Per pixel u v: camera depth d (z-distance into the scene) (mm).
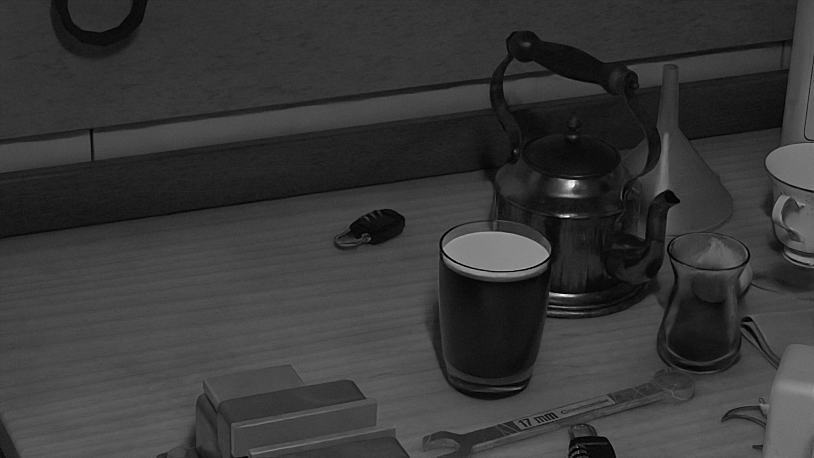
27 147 1868
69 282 1826
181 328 1776
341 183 1981
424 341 1779
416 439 1662
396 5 1922
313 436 1495
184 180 1919
